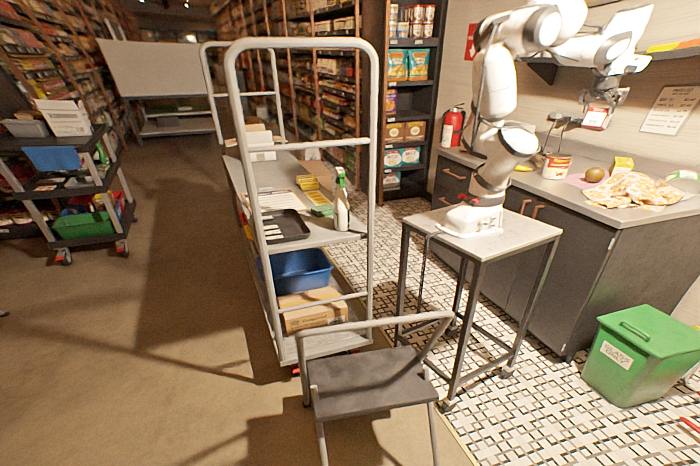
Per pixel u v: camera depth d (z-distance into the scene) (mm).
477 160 2065
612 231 1395
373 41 3066
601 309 1657
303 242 1359
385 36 2863
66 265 2698
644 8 1177
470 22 2721
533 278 1820
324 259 2104
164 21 16240
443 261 2709
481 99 1067
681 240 1549
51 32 4307
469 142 1219
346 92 3963
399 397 1186
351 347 1701
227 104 9472
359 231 1437
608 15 1902
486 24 1030
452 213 1295
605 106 1965
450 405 1578
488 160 1173
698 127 1662
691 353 1452
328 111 4682
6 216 2992
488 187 1220
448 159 2238
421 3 3167
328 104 4512
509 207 1859
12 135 2599
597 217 1430
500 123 1171
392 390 1210
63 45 4486
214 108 2294
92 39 5978
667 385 1607
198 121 6621
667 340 1462
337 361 1320
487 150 1164
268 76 7452
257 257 2145
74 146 2281
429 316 1016
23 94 2985
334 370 1285
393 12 2864
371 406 1158
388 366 1299
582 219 1500
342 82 4113
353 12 4088
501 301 2083
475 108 1107
